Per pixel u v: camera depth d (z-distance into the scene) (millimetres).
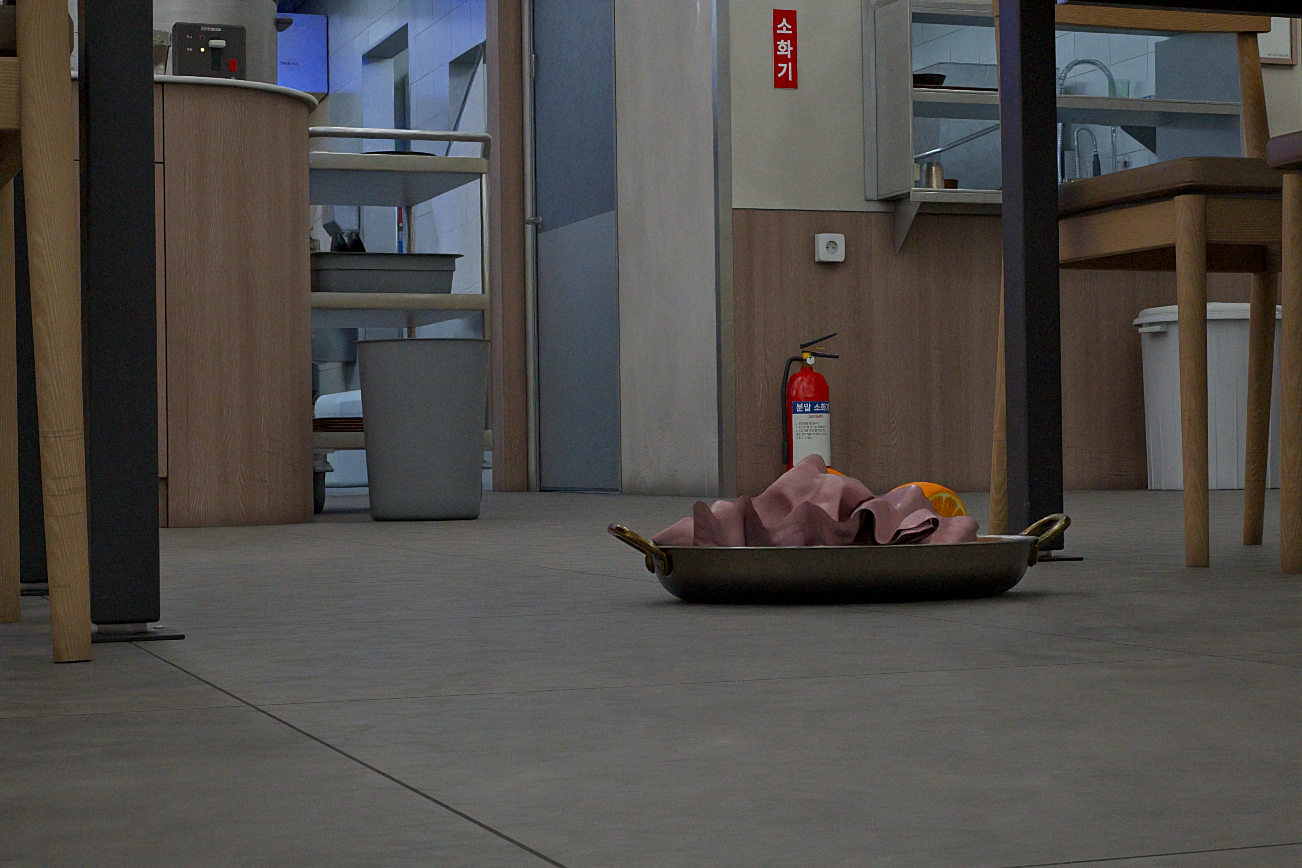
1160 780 918
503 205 8858
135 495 1730
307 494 4944
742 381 7034
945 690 1276
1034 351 2739
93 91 1725
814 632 1702
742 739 1071
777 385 7073
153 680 1404
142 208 1736
